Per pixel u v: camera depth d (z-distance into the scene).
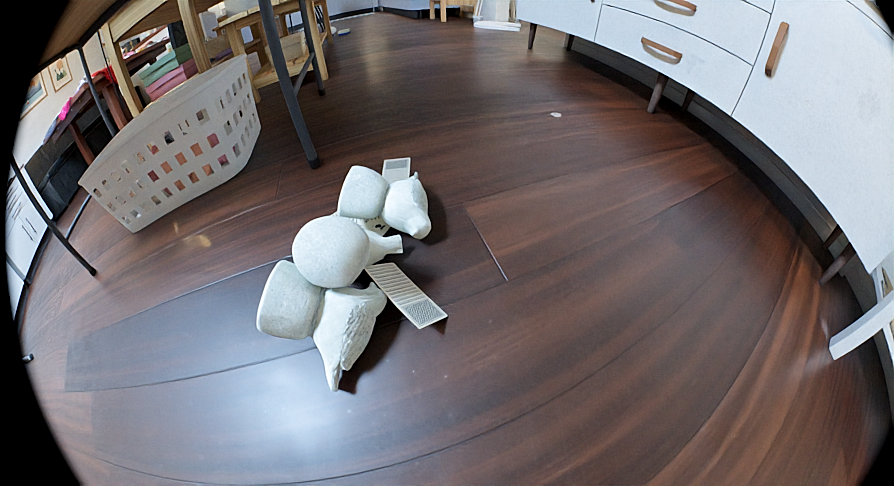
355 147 0.551
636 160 0.561
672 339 0.289
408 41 1.367
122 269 0.291
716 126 0.796
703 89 0.519
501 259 0.372
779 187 0.590
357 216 0.347
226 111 0.405
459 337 0.299
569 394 0.255
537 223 0.417
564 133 0.613
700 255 0.382
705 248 0.392
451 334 0.301
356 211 0.338
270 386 0.237
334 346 0.237
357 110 0.682
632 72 1.098
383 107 0.688
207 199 0.446
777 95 0.314
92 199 0.492
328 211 0.423
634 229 0.416
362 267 0.273
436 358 0.282
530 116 0.664
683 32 0.486
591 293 0.339
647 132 0.674
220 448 0.166
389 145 0.554
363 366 0.270
